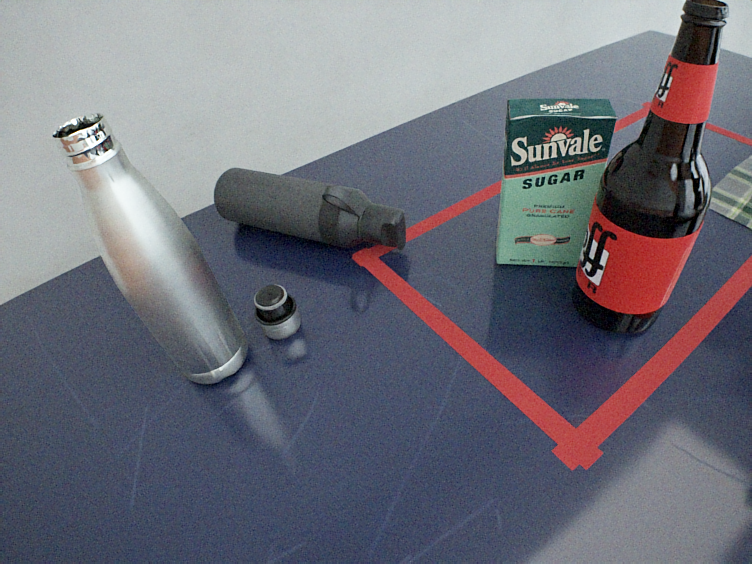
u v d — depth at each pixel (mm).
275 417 384
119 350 461
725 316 403
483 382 386
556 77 860
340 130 822
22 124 515
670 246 323
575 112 363
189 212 727
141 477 354
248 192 536
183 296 337
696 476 303
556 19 1013
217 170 719
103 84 552
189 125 653
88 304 521
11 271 595
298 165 807
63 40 496
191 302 345
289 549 304
